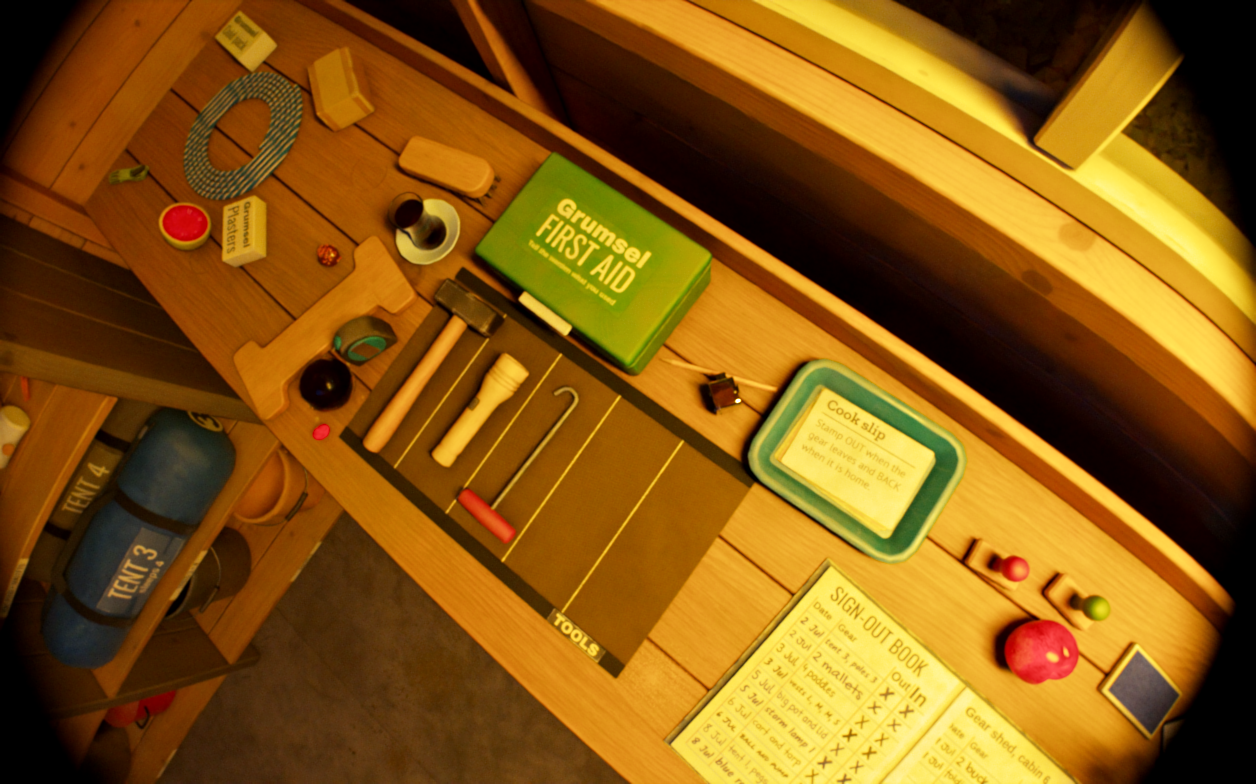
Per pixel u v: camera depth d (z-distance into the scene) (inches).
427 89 35.24
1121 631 23.08
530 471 29.30
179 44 41.41
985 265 21.52
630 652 26.80
